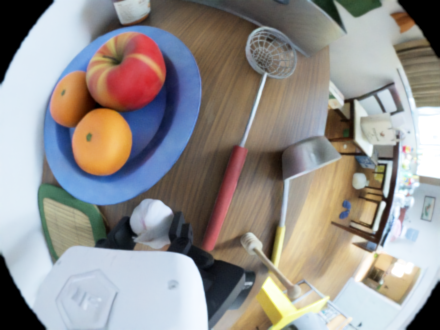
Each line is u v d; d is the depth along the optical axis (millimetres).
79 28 56
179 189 159
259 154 181
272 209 193
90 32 83
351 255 1883
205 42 149
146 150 134
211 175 167
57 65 64
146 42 73
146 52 75
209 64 155
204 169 165
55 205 102
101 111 87
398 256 1198
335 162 1386
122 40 65
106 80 69
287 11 115
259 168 183
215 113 163
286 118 188
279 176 192
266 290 617
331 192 1405
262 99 177
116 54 72
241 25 159
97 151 85
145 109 135
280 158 190
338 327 529
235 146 151
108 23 103
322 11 84
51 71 59
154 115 139
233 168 150
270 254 202
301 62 191
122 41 66
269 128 182
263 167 184
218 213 153
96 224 124
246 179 179
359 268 2321
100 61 64
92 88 70
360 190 1651
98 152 85
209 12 143
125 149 108
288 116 189
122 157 108
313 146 133
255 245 162
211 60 155
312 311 391
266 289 626
